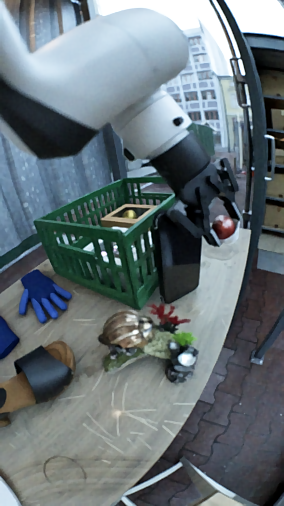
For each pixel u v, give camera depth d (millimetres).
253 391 697
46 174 571
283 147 1569
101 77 80
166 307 358
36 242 2257
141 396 217
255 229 640
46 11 191
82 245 587
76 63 67
